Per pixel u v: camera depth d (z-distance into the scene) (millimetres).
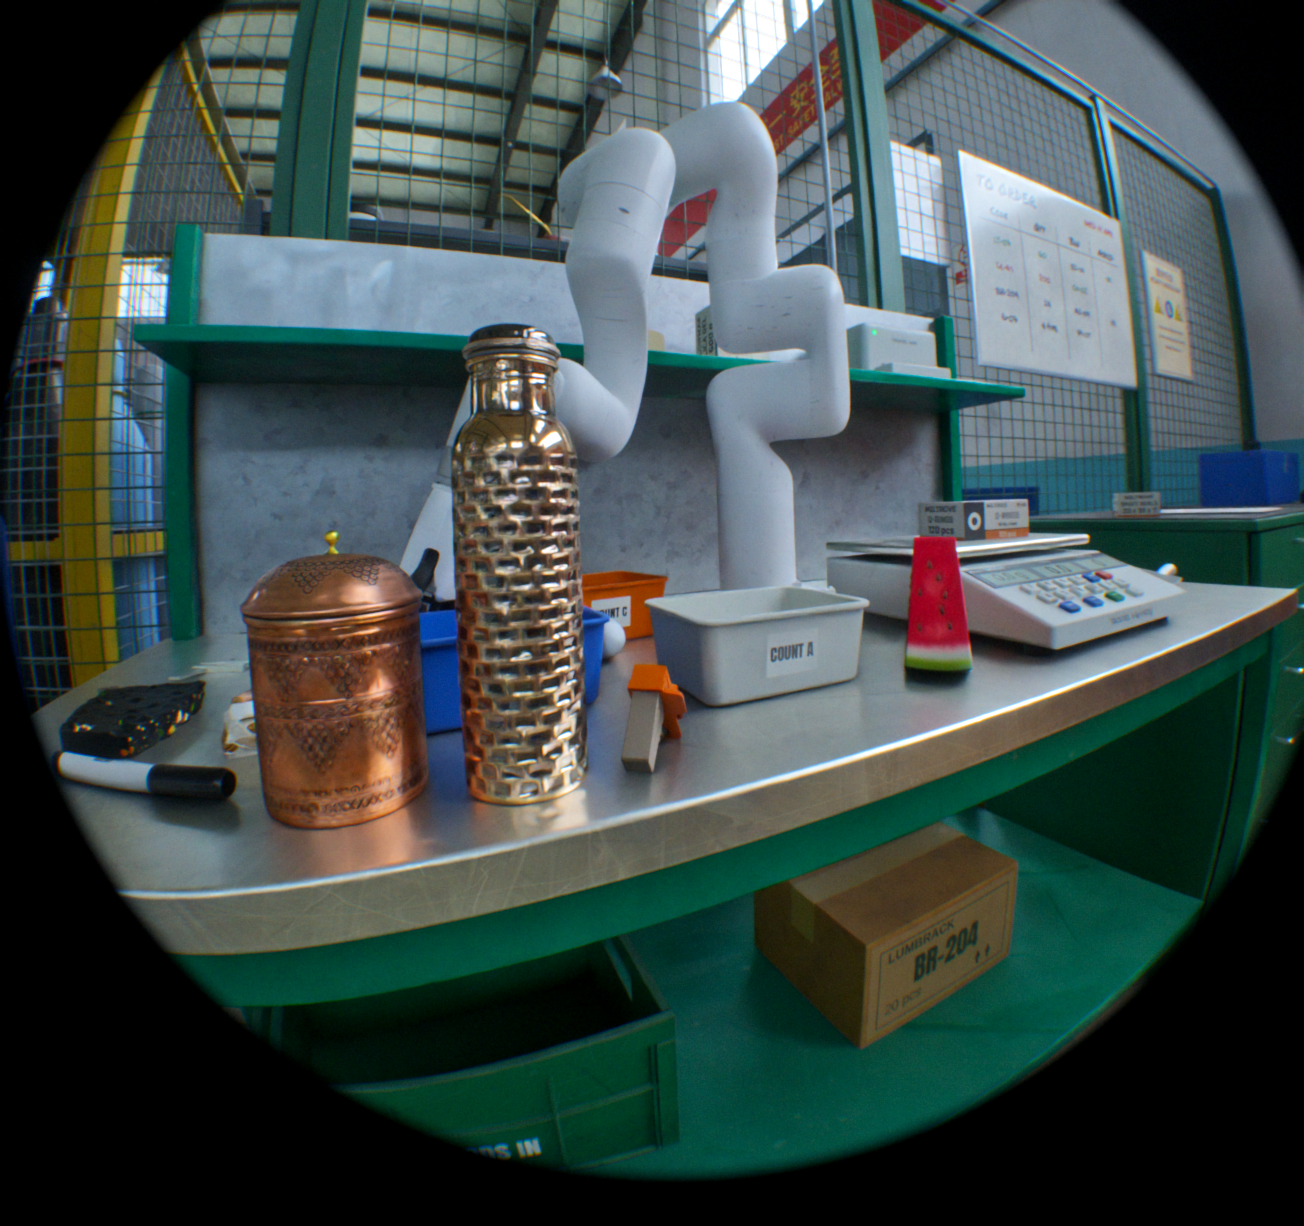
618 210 536
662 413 1030
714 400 702
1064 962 719
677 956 825
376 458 841
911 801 407
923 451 1290
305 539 800
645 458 1016
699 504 1058
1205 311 2418
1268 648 722
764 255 665
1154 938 711
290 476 793
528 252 1045
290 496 792
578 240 540
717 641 435
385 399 847
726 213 652
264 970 239
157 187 1433
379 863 243
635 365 612
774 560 685
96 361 771
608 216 533
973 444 3716
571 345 739
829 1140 494
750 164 616
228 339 582
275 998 239
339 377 775
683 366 805
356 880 234
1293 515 956
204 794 284
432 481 873
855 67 1289
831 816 376
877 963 636
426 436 870
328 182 844
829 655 480
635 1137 489
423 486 868
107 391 806
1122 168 2698
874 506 1228
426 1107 410
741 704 450
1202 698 931
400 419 855
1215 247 2331
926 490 1292
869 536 1221
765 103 5675
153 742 356
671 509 1035
